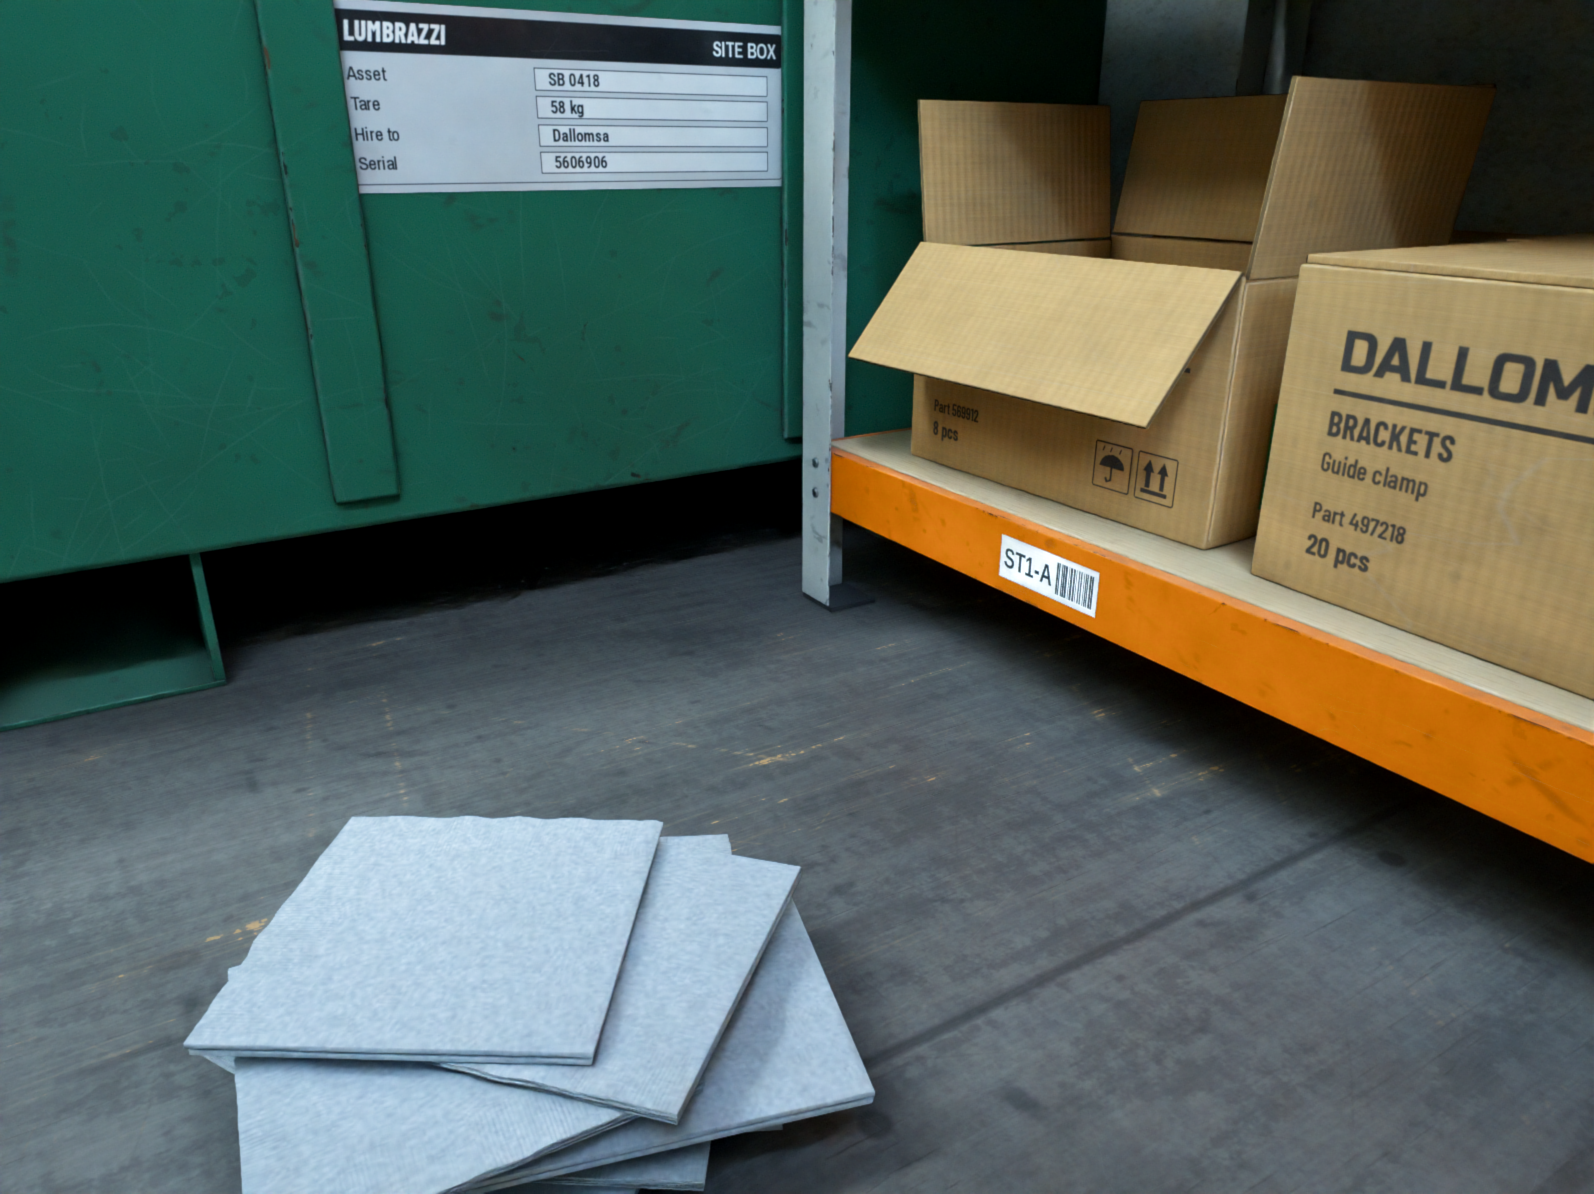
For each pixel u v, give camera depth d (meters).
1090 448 0.625
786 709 0.672
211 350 0.632
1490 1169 0.367
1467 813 0.566
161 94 0.582
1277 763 0.612
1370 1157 0.372
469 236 0.684
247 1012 0.353
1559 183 0.775
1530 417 0.418
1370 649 0.464
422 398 0.701
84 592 0.843
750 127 0.756
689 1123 0.342
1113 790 0.586
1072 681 0.708
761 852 0.535
